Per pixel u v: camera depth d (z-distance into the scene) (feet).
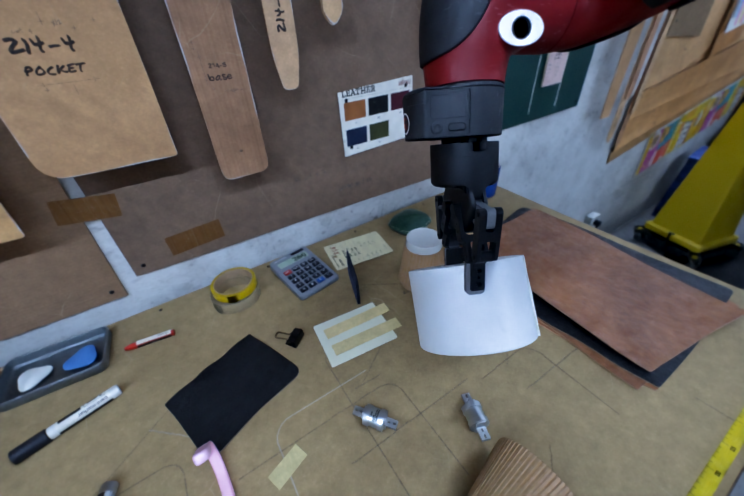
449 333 1.293
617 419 1.564
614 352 1.822
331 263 2.619
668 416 1.566
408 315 2.146
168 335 2.080
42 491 1.451
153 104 1.701
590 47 3.781
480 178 1.140
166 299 2.430
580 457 1.445
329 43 2.212
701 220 6.116
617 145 5.076
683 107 6.171
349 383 1.780
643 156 6.331
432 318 1.348
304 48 2.141
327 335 2.038
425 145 3.116
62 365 1.959
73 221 1.887
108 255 2.086
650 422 1.548
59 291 2.014
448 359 1.868
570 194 5.407
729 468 1.391
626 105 5.032
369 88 2.512
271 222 2.595
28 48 1.394
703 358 1.797
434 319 1.340
